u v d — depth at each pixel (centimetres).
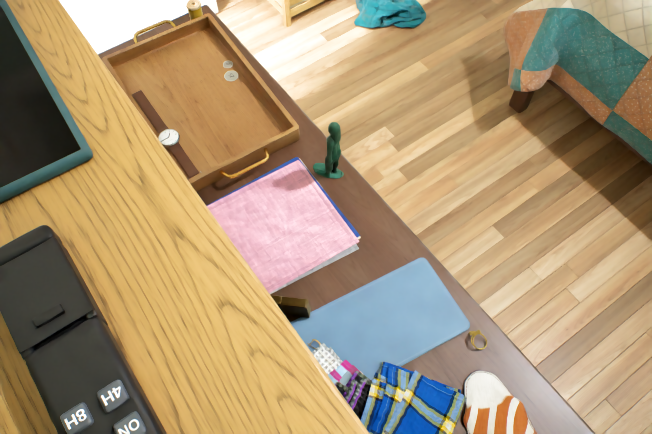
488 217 185.2
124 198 36.4
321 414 29.7
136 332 32.0
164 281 33.5
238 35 227.6
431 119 205.6
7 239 35.0
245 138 93.2
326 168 87.6
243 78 99.7
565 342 164.4
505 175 193.3
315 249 83.2
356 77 216.0
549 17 168.9
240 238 84.2
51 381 28.7
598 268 175.9
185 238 34.9
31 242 32.7
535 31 175.0
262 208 86.7
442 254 178.7
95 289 33.3
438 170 194.6
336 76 216.3
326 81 215.1
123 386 28.4
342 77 216.0
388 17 227.7
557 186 191.0
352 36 226.9
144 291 33.2
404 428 68.1
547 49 171.1
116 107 40.1
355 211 86.8
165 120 95.2
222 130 94.0
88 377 28.8
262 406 29.9
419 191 190.4
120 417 27.8
